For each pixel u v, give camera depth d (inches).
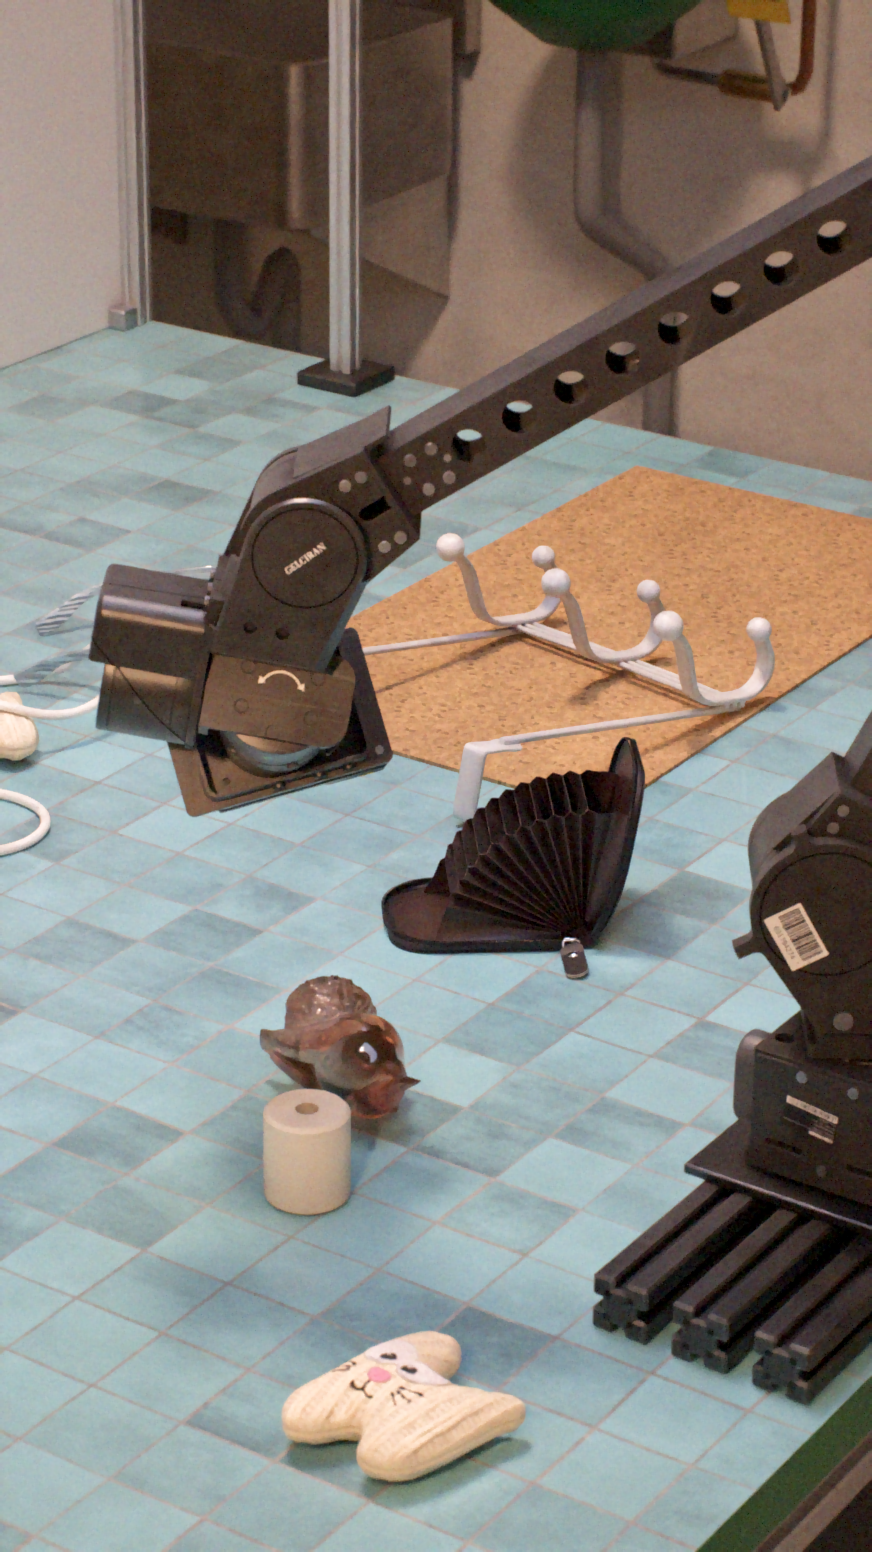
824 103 158.11
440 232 170.32
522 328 170.98
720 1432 64.17
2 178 116.46
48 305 120.01
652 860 85.43
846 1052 68.20
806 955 66.99
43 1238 69.85
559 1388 65.37
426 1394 63.09
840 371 162.37
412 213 167.81
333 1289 68.30
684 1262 67.18
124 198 121.61
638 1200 71.35
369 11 167.02
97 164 120.38
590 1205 71.16
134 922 82.20
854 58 156.55
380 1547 61.01
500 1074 75.93
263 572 64.02
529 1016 78.29
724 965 80.56
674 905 83.27
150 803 88.06
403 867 84.95
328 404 115.83
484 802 88.31
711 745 91.57
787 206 63.20
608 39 149.78
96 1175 72.02
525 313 170.58
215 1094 75.04
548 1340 66.79
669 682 93.74
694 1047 77.09
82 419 114.24
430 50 162.89
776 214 63.16
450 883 81.54
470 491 108.54
